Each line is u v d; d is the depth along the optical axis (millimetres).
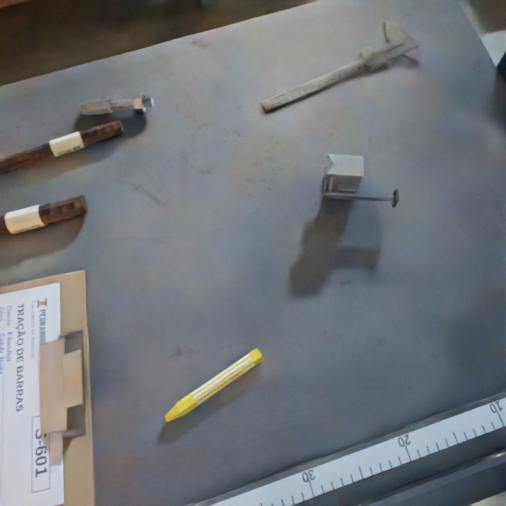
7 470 437
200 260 513
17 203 542
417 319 485
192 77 601
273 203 535
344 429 448
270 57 610
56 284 501
